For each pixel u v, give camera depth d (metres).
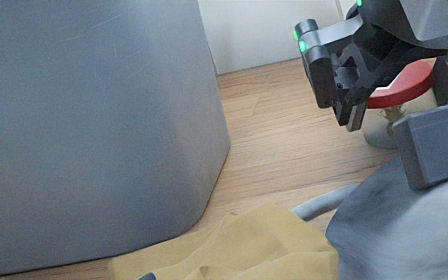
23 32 0.579
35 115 0.603
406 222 0.569
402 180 0.594
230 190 0.678
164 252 0.606
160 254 0.606
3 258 0.655
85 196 0.623
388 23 0.541
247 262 0.542
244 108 0.796
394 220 0.573
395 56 0.579
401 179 0.594
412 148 0.456
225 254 0.554
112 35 0.581
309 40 0.571
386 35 0.568
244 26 0.854
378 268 0.536
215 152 0.697
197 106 0.672
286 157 0.698
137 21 0.592
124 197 0.620
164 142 0.618
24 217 0.638
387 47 0.579
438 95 0.669
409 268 0.529
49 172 0.619
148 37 0.602
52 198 0.628
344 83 0.618
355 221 0.565
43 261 0.651
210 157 0.684
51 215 0.634
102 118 0.597
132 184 0.616
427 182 0.450
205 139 0.679
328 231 0.553
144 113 0.604
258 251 0.539
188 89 0.659
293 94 0.792
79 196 0.624
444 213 0.566
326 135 0.710
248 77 0.853
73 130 0.603
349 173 0.651
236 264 0.546
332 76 0.588
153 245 0.615
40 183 0.624
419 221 0.566
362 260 0.537
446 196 0.582
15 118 0.606
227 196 0.672
